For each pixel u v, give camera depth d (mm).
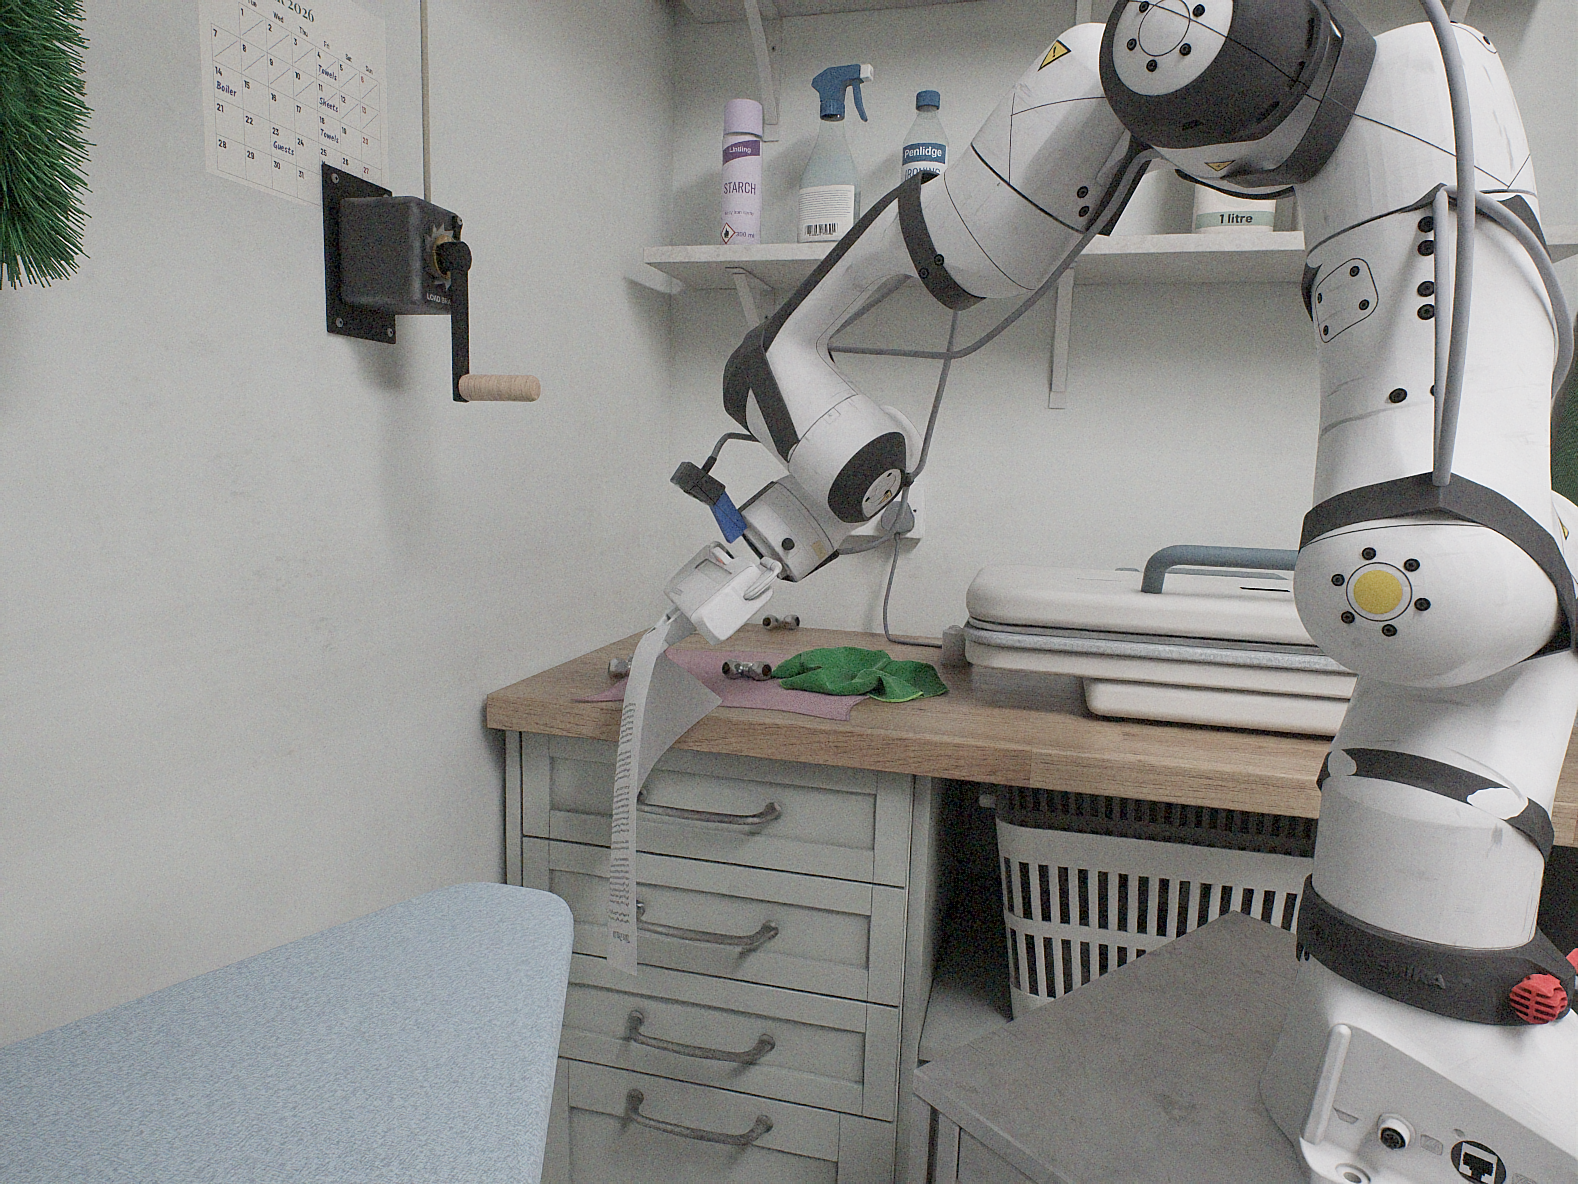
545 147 1186
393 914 585
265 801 818
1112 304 1433
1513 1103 497
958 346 1496
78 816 657
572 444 1302
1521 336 496
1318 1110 555
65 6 525
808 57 1498
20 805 619
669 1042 1106
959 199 700
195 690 742
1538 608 461
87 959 670
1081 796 1514
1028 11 1413
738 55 1524
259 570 795
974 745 977
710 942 1074
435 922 576
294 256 810
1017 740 990
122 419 669
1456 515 450
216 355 741
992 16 1426
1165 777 934
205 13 712
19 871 621
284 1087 425
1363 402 523
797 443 834
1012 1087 617
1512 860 516
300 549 838
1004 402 1489
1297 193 576
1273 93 533
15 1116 402
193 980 507
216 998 491
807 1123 1120
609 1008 1177
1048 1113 593
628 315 1446
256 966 522
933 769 990
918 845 1066
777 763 1075
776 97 1514
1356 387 529
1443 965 521
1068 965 1179
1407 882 530
